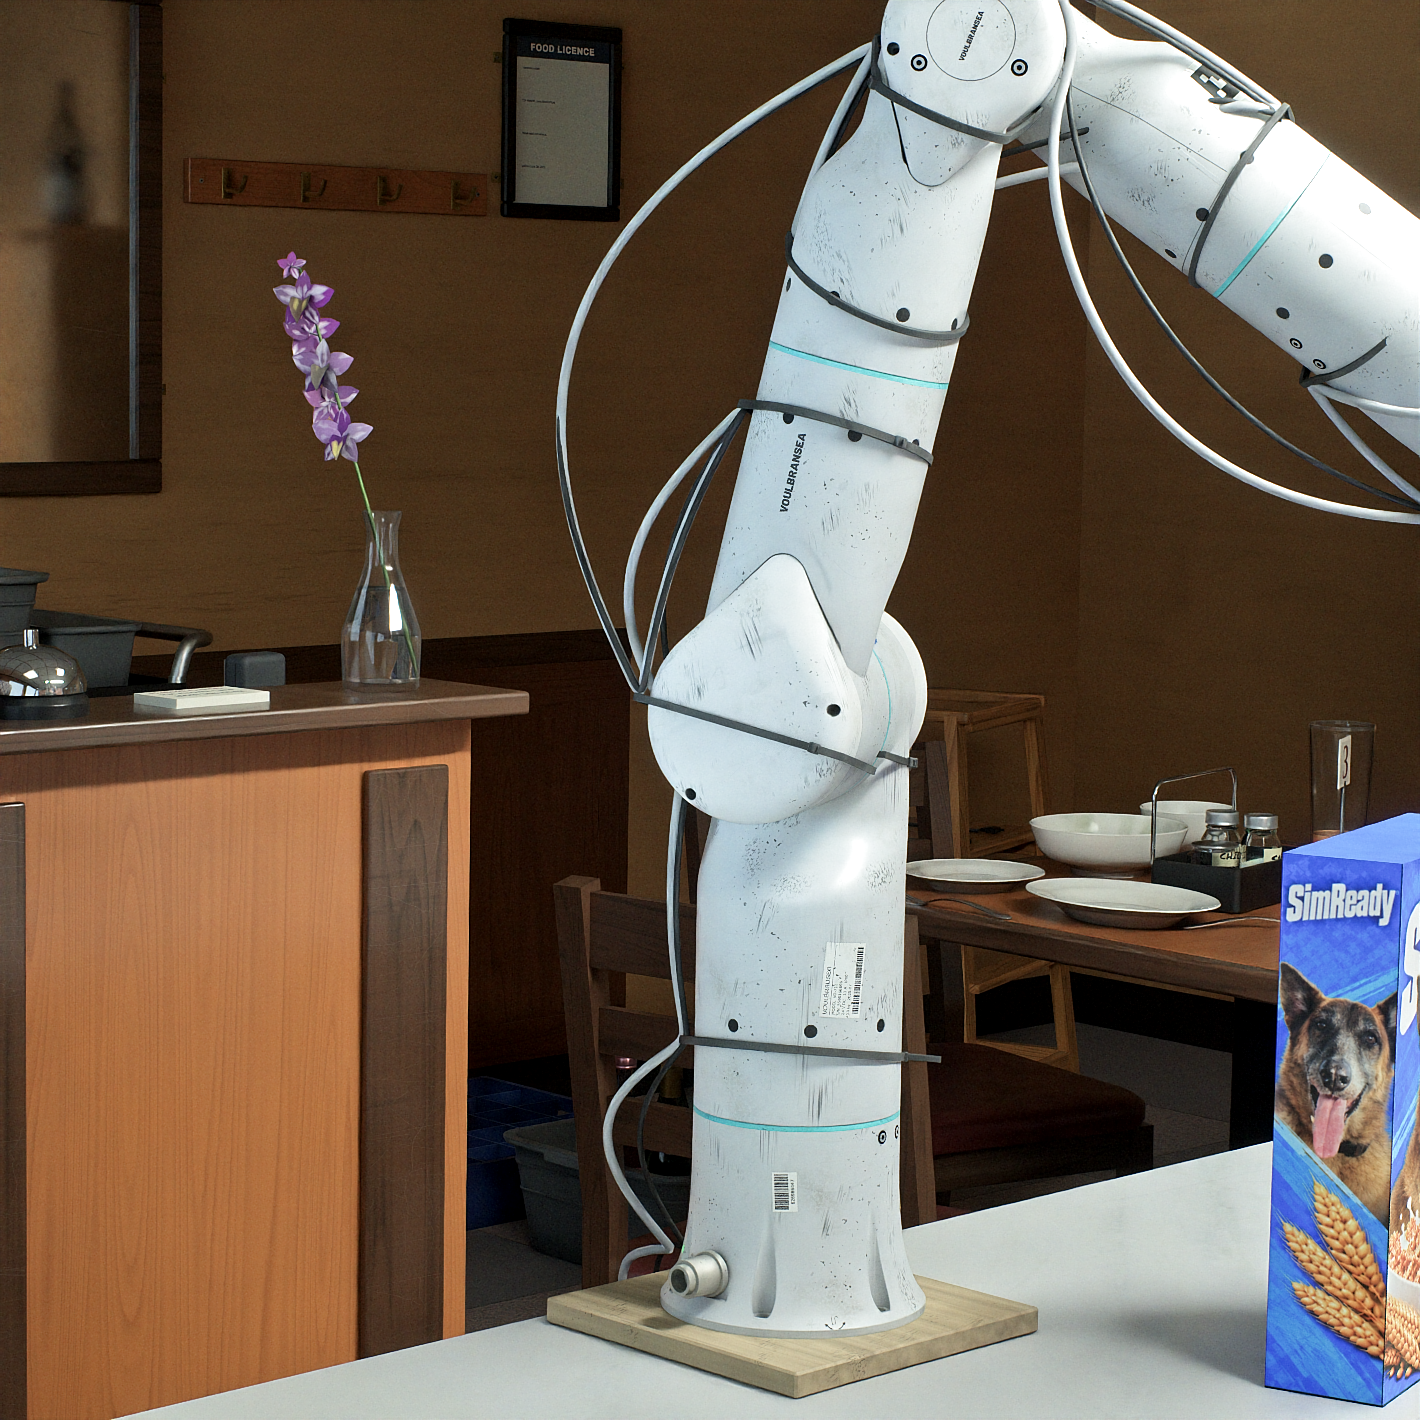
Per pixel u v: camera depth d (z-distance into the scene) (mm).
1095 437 7077
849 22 6557
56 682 2576
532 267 6097
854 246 1973
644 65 6228
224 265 5667
